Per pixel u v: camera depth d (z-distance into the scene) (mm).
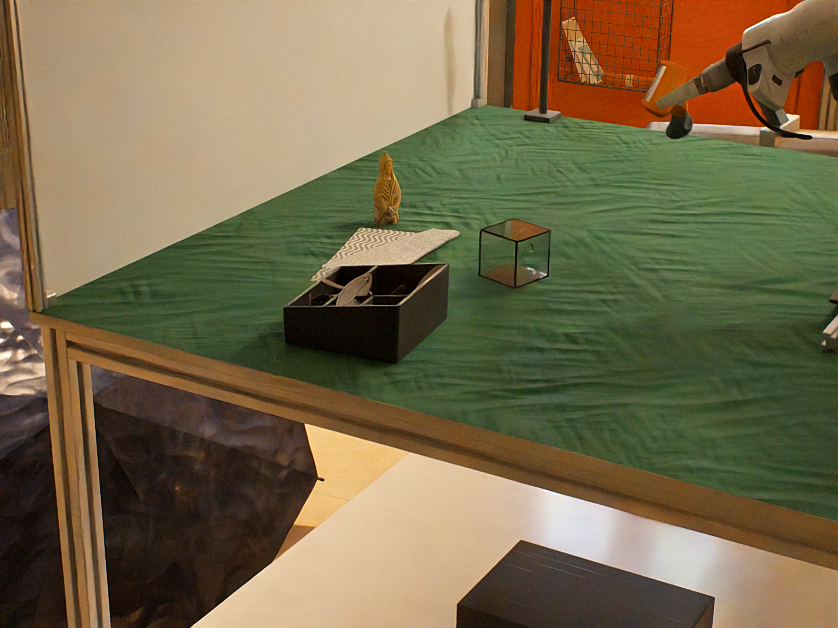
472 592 2355
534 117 3192
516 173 2850
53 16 2129
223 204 2570
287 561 2833
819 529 1680
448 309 2221
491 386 1977
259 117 2612
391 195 2552
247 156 2604
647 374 2017
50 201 2198
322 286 2178
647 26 5267
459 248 2465
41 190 2177
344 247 2460
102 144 2272
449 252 2447
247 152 2601
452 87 3206
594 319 2192
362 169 2864
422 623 2649
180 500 2901
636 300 2262
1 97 5232
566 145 3028
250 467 3017
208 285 2301
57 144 2187
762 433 1860
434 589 2749
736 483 1742
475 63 3277
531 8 5443
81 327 2160
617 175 2844
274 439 3084
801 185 2797
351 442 3795
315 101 2756
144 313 2196
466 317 2194
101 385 2837
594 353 2079
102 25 2221
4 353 2842
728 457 1801
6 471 2768
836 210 2664
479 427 1867
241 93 2553
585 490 1831
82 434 2291
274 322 2169
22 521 2770
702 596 2352
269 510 3039
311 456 3145
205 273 2348
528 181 2804
